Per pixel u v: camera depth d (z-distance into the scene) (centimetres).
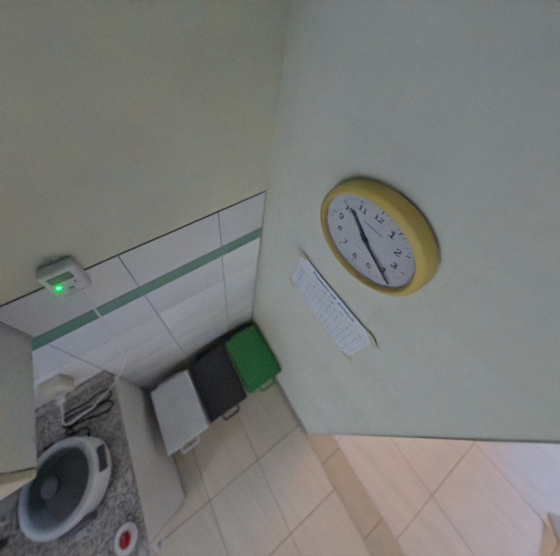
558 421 35.4
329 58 45.7
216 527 144.7
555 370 33.4
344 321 73.3
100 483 87.6
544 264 30.3
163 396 147.4
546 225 28.9
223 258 102.1
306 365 118.4
